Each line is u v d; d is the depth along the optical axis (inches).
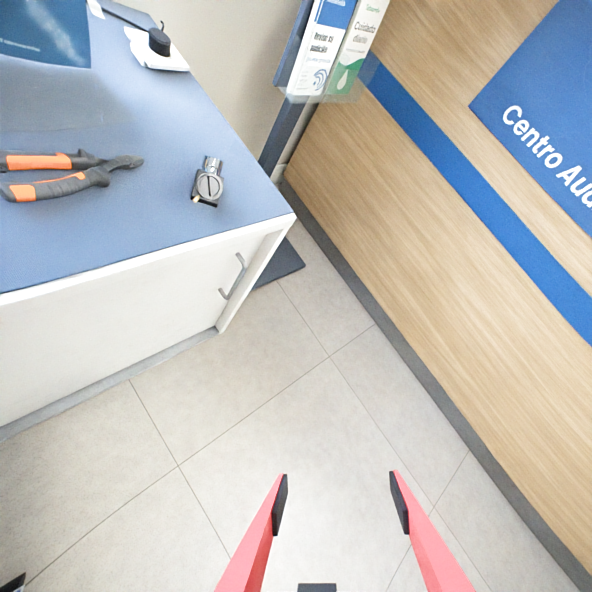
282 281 53.32
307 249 59.24
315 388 46.88
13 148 18.60
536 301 39.02
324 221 56.65
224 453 37.96
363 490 43.01
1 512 29.48
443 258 44.86
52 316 19.74
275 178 62.25
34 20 20.54
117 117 22.64
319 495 40.33
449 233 43.18
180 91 26.98
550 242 36.12
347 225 53.67
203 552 32.99
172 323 32.12
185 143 24.46
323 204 55.54
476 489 50.80
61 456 31.83
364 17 31.83
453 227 42.58
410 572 40.84
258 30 36.64
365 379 51.39
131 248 18.74
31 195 16.72
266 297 50.49
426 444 50.67
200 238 21.20
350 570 37.98
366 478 43.95
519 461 47.54
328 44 31.06
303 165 55.59
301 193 58.01
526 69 32.90
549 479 45.66
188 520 33.61
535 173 34.81
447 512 46.80
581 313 36.37
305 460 41.58
